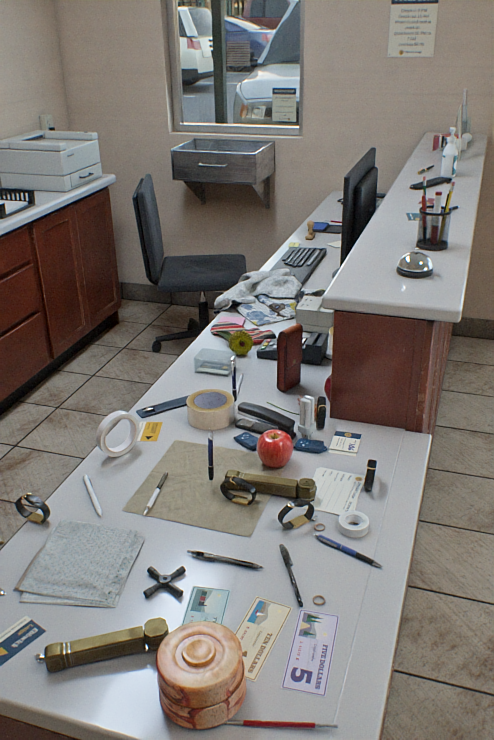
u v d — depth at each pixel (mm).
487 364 3590
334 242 2923
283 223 3935
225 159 3548
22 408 3277
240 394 1800
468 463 2821
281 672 1047
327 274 2589
